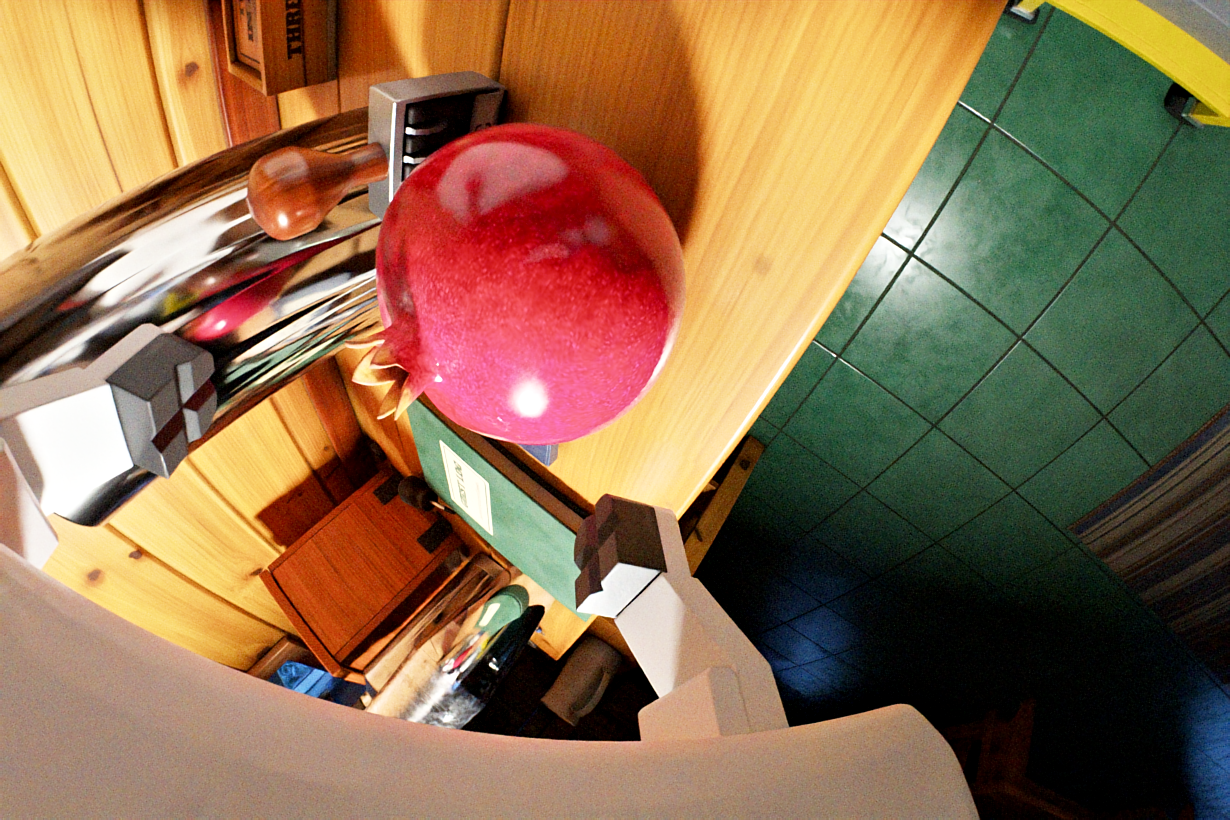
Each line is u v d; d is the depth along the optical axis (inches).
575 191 3.40
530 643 36.43
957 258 28.61
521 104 5.61
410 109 4.52
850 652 64.24
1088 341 24.07
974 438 34.86
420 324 3.68
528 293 3.35
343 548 19.70
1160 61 8.97
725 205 4.91
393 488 22.67
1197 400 18.34
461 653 13.96
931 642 51.67
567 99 5.20
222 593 18.22
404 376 4.16
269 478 18.84
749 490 57.04
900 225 30.19
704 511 43.41
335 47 7.01
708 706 2.03
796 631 69.65
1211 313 15.50
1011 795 33.01
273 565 17.73
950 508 40.03
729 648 2.38
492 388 3.81
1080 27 13.97
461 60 5.68
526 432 4.27
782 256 4.86
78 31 3.67
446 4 5.16
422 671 13.15
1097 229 20.10
